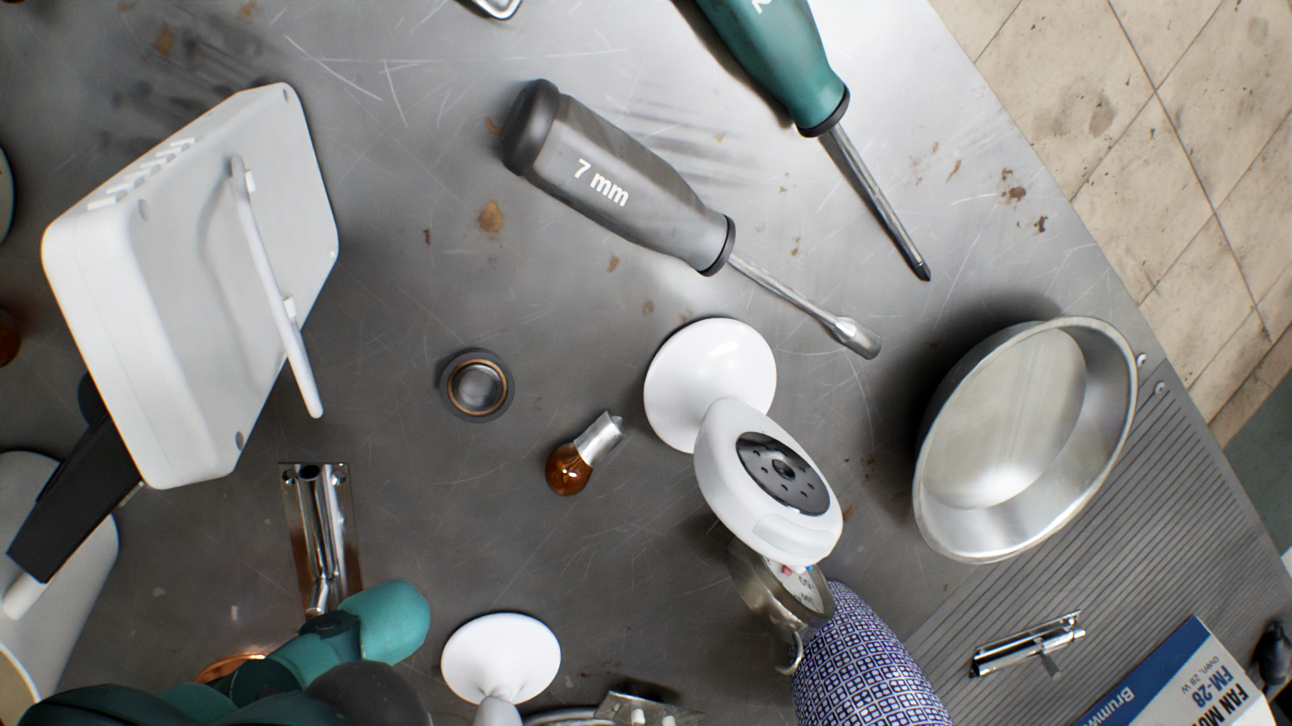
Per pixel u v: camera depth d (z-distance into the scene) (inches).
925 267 13.32
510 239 11.45
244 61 9.33
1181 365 68.82
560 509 14.23
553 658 15.77
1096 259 14.53
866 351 13.56
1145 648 23.18
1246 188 60.21
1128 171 56.10
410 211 10.87
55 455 11.14
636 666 16.97
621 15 10.29
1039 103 51.35
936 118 12.21
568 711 16.82
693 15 10.53
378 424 12.42
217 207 6.77
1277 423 68.09
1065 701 23.32
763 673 18.26
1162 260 61.55
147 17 8.72
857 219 12.77
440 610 14.74
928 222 13.15
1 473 10.19
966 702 21.54
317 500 12.29
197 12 8.88
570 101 9.84
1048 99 51.36
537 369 12.66
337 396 11.99
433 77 10.08
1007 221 13.55
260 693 4.24
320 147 10.12
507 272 11.70
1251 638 25.78
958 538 15.79
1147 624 22.44
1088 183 55.70
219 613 13.49
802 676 15.26
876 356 14.32
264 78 9.50
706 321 12.80
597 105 10.81
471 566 14.38
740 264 11.95
